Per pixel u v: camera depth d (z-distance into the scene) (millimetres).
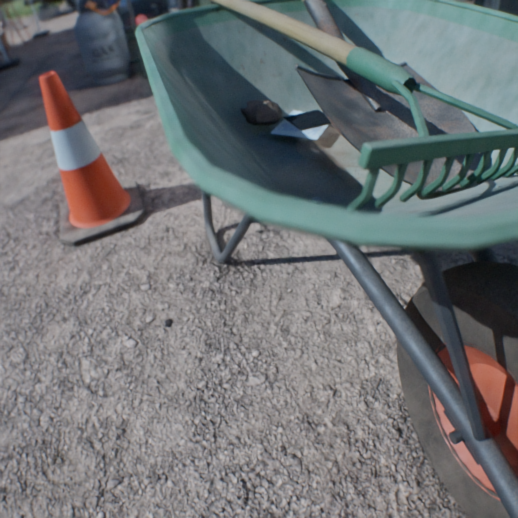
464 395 316
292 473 568
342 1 758
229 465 587
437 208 340
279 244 970
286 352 738
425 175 288
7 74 3189
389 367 687
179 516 531
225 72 738
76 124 934
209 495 553
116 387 711
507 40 511
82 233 1057
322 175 605
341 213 154
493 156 519
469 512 445
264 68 755
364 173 599
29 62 3443
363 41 769
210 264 941
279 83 767
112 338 801
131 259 985
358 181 583
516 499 309
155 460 601
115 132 1630
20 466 596
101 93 2124
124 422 656
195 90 636
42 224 1157
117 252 1012
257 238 995
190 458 600
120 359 754
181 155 210
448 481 488
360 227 148
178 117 254
